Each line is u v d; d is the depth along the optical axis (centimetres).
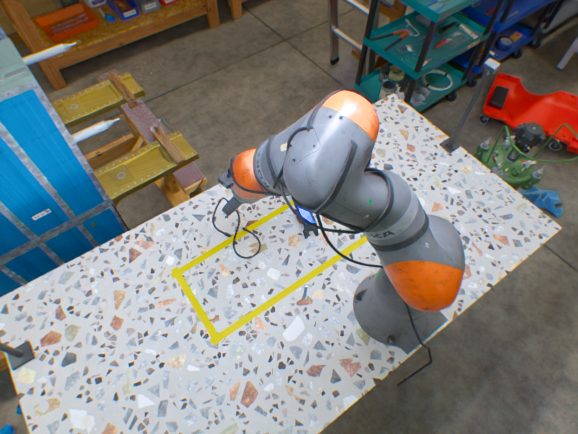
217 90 287.1
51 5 307.4
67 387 110.5
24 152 113.4
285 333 120.0
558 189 243.3
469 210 146.3
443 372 182.8
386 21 340.4
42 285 126.9
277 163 80.5
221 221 141.5
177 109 275.3
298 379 112.9
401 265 82.8
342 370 114.5
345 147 63.7
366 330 119.5
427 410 173.9
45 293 125.4
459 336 192.2
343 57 311.5
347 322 122.2
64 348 116.3
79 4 295.6
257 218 142.5
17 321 120.4
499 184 153.4
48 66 268.6
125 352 116.0
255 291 127.2
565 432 170.3
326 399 110.1
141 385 111.2
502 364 185.3
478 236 140.3
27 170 117.8
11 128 106.4
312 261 133.5
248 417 107.3
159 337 118.6
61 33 275.1
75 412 107.1
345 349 117.7
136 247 135.1
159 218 141.7
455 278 85.9
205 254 134.1
